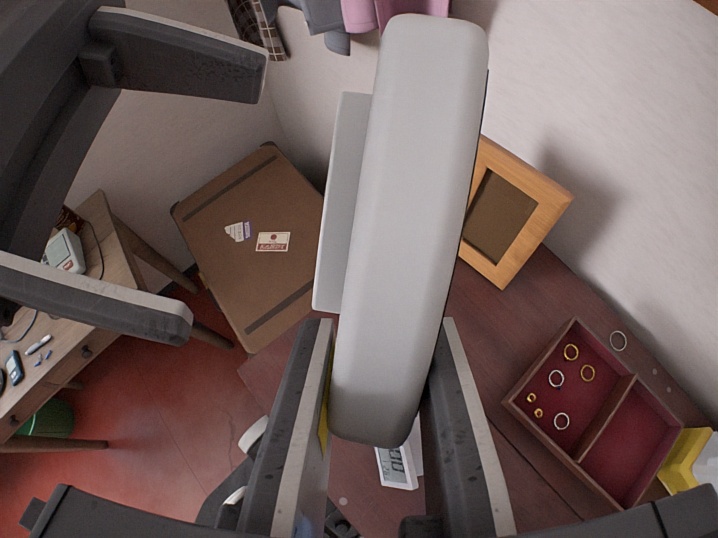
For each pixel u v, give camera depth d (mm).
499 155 362
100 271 803
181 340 77
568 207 440
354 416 69
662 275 353
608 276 445
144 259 1187
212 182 1078
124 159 968
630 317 446
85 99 92
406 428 69
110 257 818
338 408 70
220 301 899
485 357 439
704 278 296
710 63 177
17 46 54
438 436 57
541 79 345
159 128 985
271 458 51
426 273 60
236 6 746
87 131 100
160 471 1229
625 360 410
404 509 368
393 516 366
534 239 386
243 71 97
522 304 463
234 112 1145
